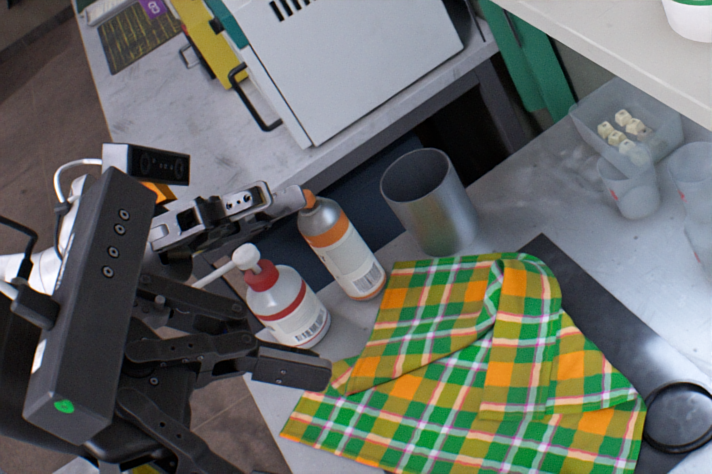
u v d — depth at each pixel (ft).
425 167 3.373
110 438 1.046
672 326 2.687
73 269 1.018
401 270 3.282
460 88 5.283
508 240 3.242
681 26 1.832
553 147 3.588
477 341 2.877
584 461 2.370
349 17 4.794
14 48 14.546
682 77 1.745
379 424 2.700
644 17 1.954
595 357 2.640
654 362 2.588
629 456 2.334
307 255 5.331
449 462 2.503
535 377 2.673
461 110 7.680
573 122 3.674
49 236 9.491
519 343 2.806
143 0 7.190
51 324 0.943
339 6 4.741
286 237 5.210
